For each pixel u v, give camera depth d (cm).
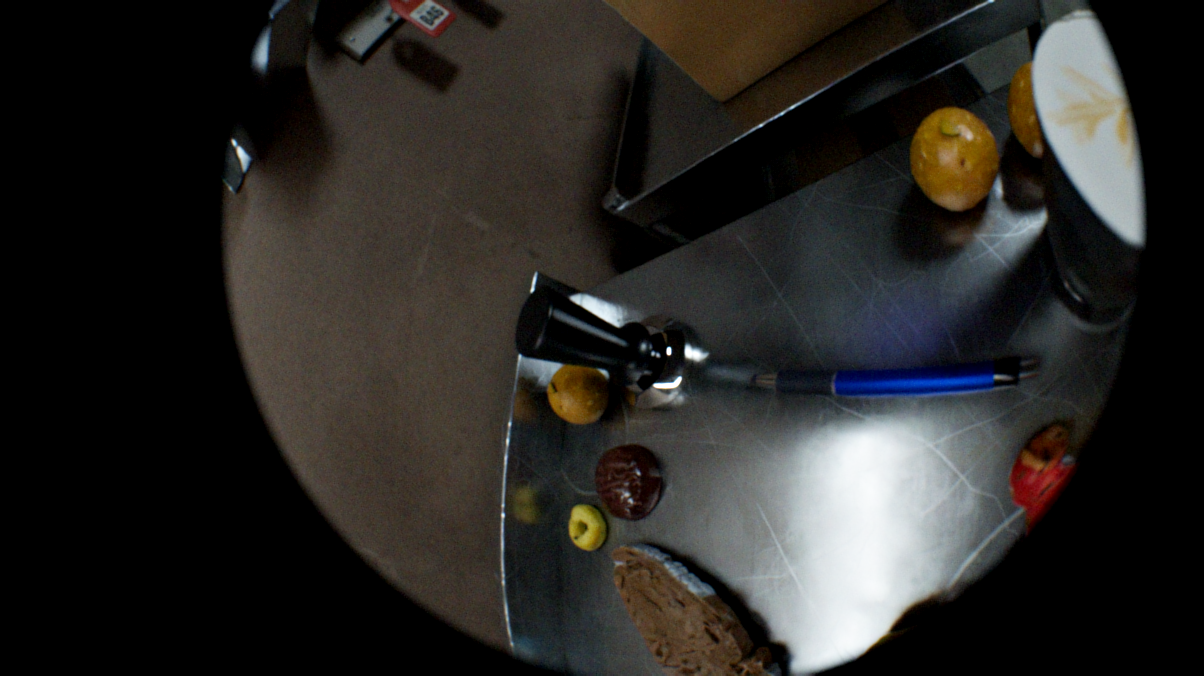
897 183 17.7
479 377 27.0
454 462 21.8
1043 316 9.7
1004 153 13.6
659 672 9.8
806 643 8.0
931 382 11.4
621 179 42.6
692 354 22.3
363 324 20.8
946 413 11.3
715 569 13.8
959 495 8.9
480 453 23.9
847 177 20.2
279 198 16.7
